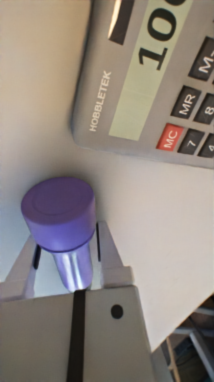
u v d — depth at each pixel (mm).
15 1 107
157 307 298
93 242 205
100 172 164
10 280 138
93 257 216
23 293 129
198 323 2157
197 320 2121
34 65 120
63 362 96
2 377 96
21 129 136
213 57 119
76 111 124
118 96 119
